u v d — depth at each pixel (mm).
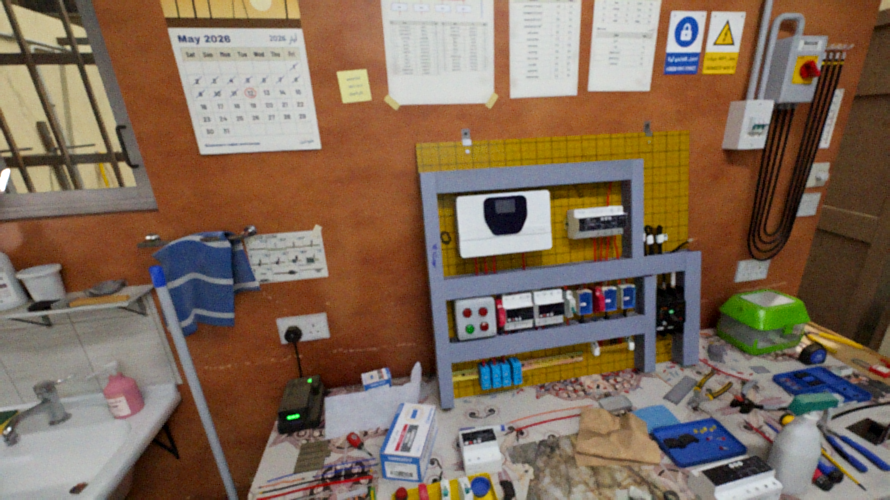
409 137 1062
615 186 1195
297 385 1133
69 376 1020
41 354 1047
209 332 1127
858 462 900
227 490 1103
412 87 1021
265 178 1021
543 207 1084
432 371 1334
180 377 1152
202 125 947
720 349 1328
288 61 941
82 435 1032
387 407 1119
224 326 1061
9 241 949
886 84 1956
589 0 1042
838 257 2278
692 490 867
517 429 1056
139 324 1075
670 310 1224
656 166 1213
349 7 934
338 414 1095
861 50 1266
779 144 1273
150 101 914
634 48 1108
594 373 1275
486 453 930
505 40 1031
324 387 1231
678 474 911
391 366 1293
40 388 1001
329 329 1202
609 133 1180
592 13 1054
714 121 1240
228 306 1041
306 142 1007
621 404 1135
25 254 965
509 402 1167
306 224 1082
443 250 1116
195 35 887
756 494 806
